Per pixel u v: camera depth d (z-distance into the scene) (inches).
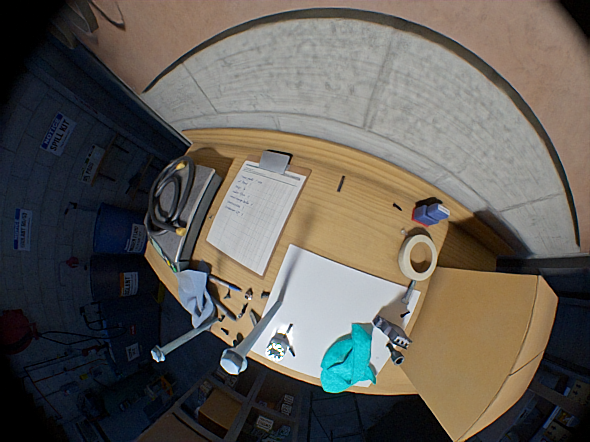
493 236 7.28
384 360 8.64
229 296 10.92
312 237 11.54
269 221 11.90
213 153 14.59
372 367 8.59
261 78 5.38
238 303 10.86
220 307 10.45
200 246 12.20
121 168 23.25
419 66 2.32
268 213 12.04
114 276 19.89
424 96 3.44
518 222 4.00
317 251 11.30
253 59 4.01
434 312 7.66
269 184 12.59
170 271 11.96
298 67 4.41
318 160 12.46
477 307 4.16
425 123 4.72
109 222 17.67
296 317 10.25
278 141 11.39
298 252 11.28
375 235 11.18
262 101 7.39
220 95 6.93
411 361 6.85
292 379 33.18
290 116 8.52
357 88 4.79
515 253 5.89
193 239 11.44
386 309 9.77
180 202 9.78
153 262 12.45
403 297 9.81
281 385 31.30
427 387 3.89
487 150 3.20
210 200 12.29
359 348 8.12
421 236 9.89
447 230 10.58
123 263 26.08
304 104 7.01
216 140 13.87
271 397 29.79
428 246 9.73
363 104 5.62
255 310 10.66
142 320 29.69
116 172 21.46
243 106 8.12
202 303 10.54
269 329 10.14
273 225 11.80
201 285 10.38
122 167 23.57
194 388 14.46
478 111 2.17
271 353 8.86
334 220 11.68
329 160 11.79
